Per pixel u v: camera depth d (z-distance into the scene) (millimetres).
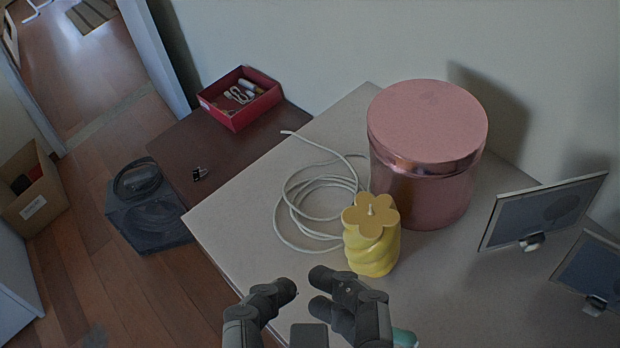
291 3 792
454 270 482
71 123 2209
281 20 865
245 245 564
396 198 499
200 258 1432
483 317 431
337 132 680
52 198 1639
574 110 418
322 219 566
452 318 441
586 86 382
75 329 1286
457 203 492
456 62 551
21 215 1542
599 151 412
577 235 466
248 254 554
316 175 627
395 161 448
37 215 1612
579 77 384
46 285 1440
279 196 612
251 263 544
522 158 549
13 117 1664
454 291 464
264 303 231
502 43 460
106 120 2133
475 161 441
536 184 538
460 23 498
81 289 1408
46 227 1667
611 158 398
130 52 2652
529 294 434
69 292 1404
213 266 1402
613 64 329
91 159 1929
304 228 559
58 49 3146
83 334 1269
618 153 384
